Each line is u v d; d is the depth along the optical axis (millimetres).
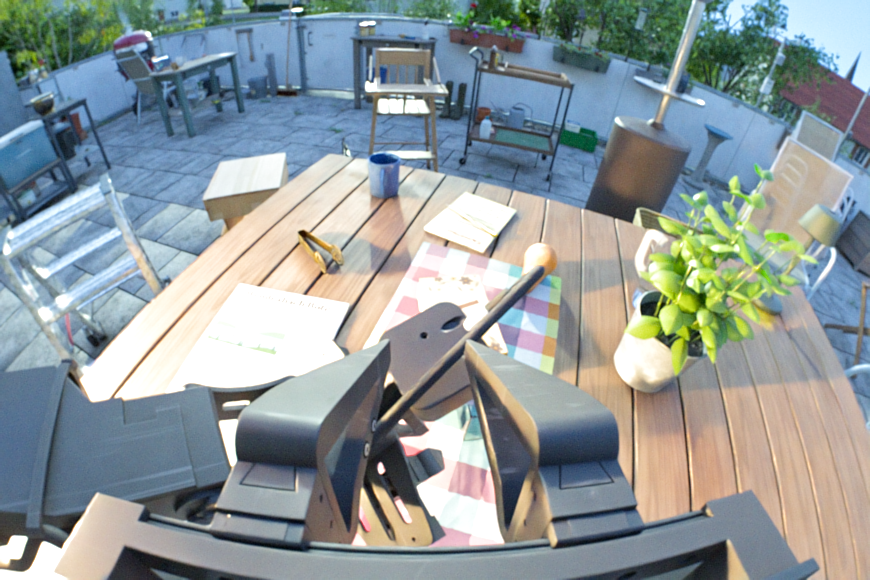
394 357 168
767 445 476
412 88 1759
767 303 723
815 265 2284
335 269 672
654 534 56
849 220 2736
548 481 67
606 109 3385
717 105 2910
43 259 1591
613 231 883
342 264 668
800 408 533
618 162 1722
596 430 71
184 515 104
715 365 600
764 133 2878
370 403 118
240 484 61
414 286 659
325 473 71
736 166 3252
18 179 1636
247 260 668
